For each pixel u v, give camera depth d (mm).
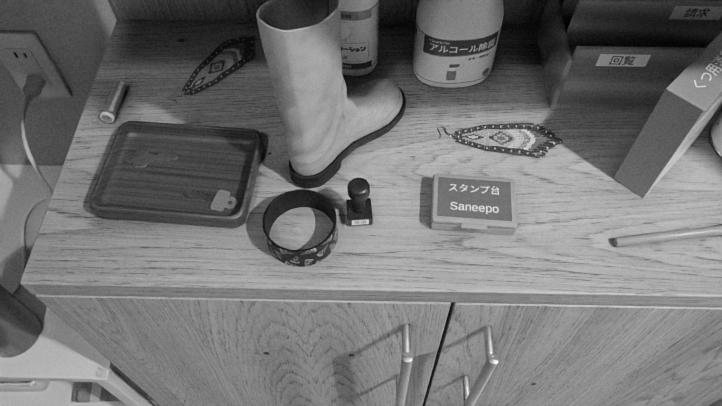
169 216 565
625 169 587
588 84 627
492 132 639
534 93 671
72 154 628
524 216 584
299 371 751
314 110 509
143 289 552
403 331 605
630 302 552
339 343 662
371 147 631
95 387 1063
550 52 659
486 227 557
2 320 761
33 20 762
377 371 743
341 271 553
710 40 620
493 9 596
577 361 695
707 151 626
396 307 574
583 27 609
